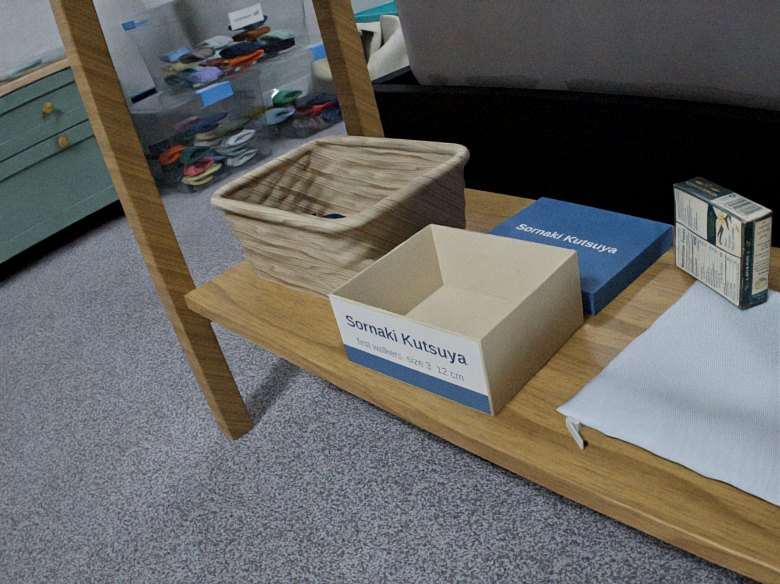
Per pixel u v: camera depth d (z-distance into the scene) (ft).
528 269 2.082
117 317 4.679
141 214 2.638
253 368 3.719
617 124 2.563
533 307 1.806
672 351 1.799
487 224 2.761
